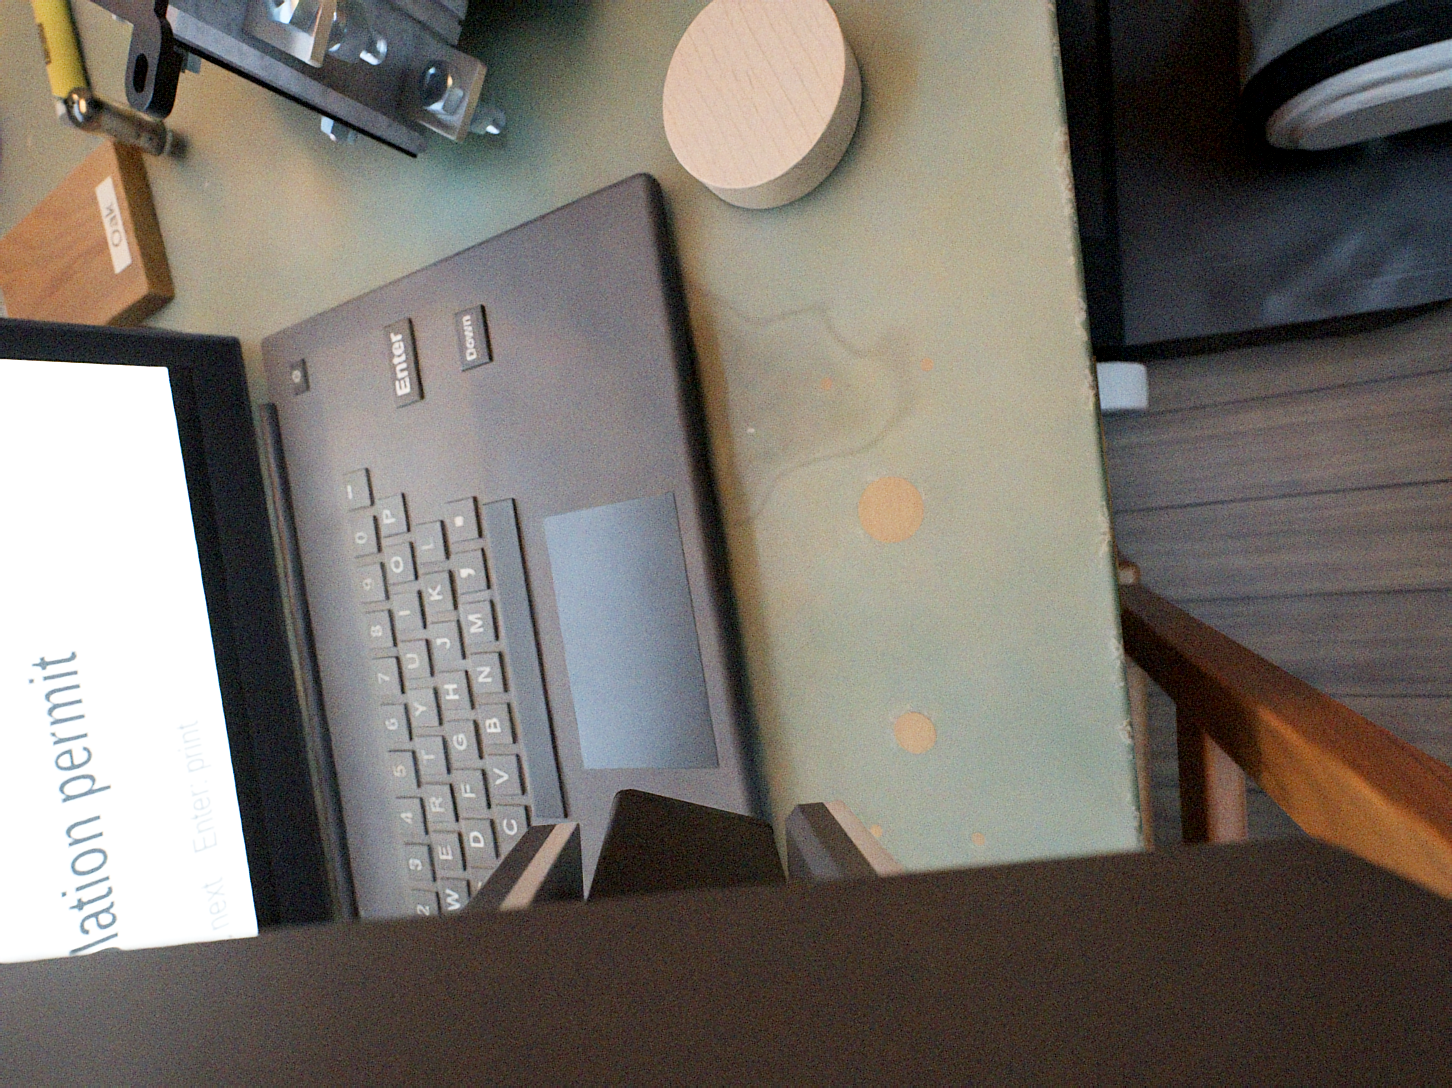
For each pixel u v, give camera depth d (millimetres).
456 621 299
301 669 338
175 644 306
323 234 342
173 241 393
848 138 230
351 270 335
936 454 228
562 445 271
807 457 246
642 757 265
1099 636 211
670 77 235
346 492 322
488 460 287
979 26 214
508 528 283
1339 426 781
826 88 214
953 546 227
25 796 269
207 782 308
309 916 330
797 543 250
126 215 386
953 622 229
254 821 318
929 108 222
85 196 401
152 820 293
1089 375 208
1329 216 642
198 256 385
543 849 92
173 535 310
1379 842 161
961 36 216
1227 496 828
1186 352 783
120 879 284
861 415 237
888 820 242
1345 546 785
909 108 224
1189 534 846
